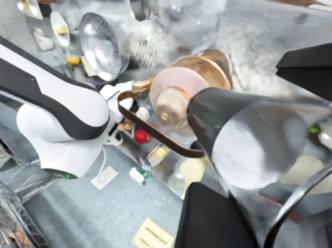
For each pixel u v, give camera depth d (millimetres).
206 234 55
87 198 685
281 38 332
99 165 813
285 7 308
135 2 458
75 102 233
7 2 943
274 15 321
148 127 311
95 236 590
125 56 530
